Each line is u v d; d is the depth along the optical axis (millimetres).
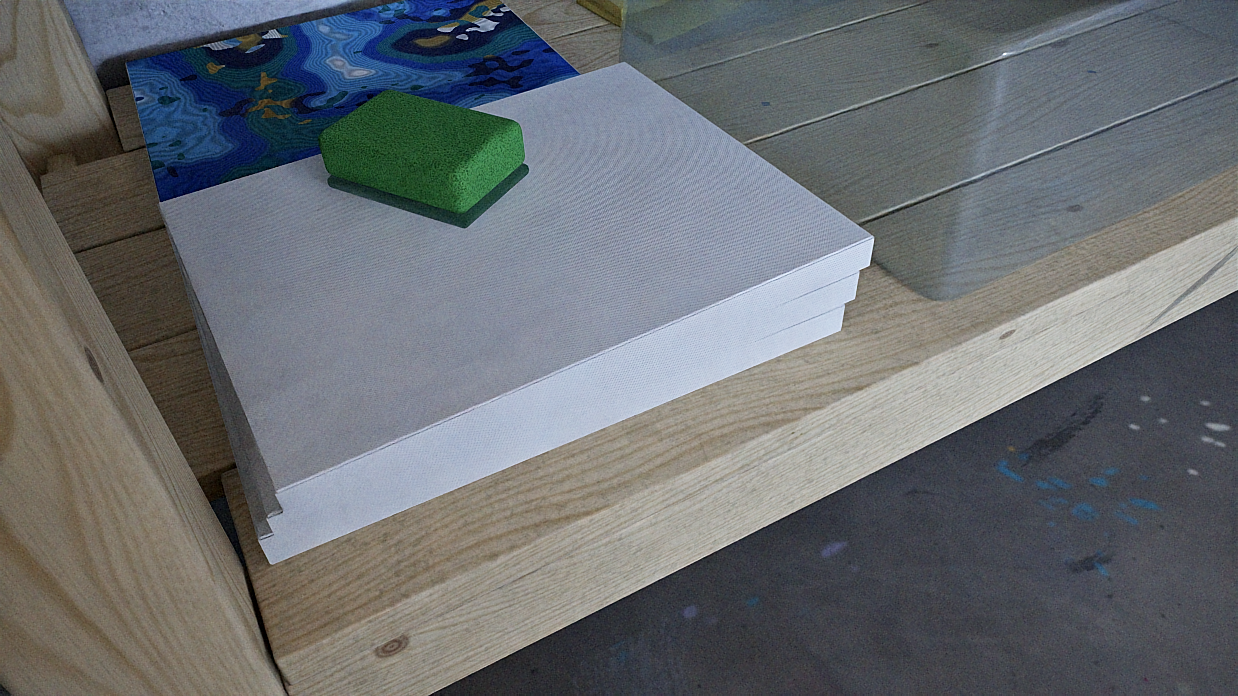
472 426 387
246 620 345
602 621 631
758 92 686
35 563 271
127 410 274
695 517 447
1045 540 665
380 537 401
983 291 507
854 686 590
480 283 442
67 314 243
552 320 420
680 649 614
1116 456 720
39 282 227
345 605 377
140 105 671
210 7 780
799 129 644
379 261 458
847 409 457
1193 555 651
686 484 426
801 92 684
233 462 437
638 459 428
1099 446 728
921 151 616
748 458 439
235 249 471
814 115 658
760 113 663
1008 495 696
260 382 397
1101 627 613
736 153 520
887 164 606
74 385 244
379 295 438
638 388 434
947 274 519
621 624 629
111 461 264
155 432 310
